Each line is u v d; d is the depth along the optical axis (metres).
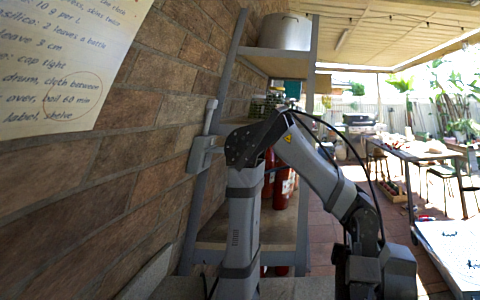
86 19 0.231
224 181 0.760
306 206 0.551
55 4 0.192
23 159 0.172
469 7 1.953
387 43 3.840
